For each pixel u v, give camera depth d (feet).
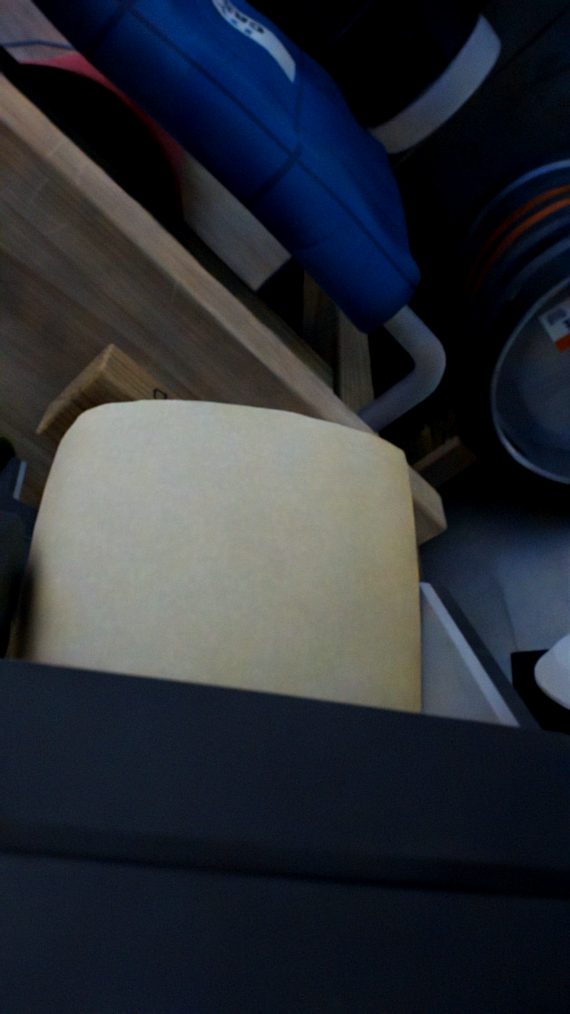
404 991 0.219
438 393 4.702
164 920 0.220
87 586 0.469
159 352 1.311
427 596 0.513
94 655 0.453
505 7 3.328
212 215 3.286
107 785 0.247
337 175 1.364
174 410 0.556
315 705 0.307
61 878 0.223
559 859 0.268
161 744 0.268
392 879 0.250
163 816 0.242
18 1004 0.191
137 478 0.508
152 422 0.546
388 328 1.508
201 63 1.182
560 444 3.601
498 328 3.143
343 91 3.585
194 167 3.154
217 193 3.222
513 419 3.519
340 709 0.309
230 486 0.506
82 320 1.276
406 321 1.490
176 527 0.484
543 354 3.207
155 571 0.469
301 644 0.462
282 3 2.846
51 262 1.209
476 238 3.641
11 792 0.236
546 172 3.612
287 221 1.333
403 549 0.515
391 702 0.469
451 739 0.310
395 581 0.498
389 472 0.554
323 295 2.250
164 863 0.235
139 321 1.273
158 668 0.448
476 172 3.811
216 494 0.501
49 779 0.244
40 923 0.210
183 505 0.493
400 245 1.513
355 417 1.504
